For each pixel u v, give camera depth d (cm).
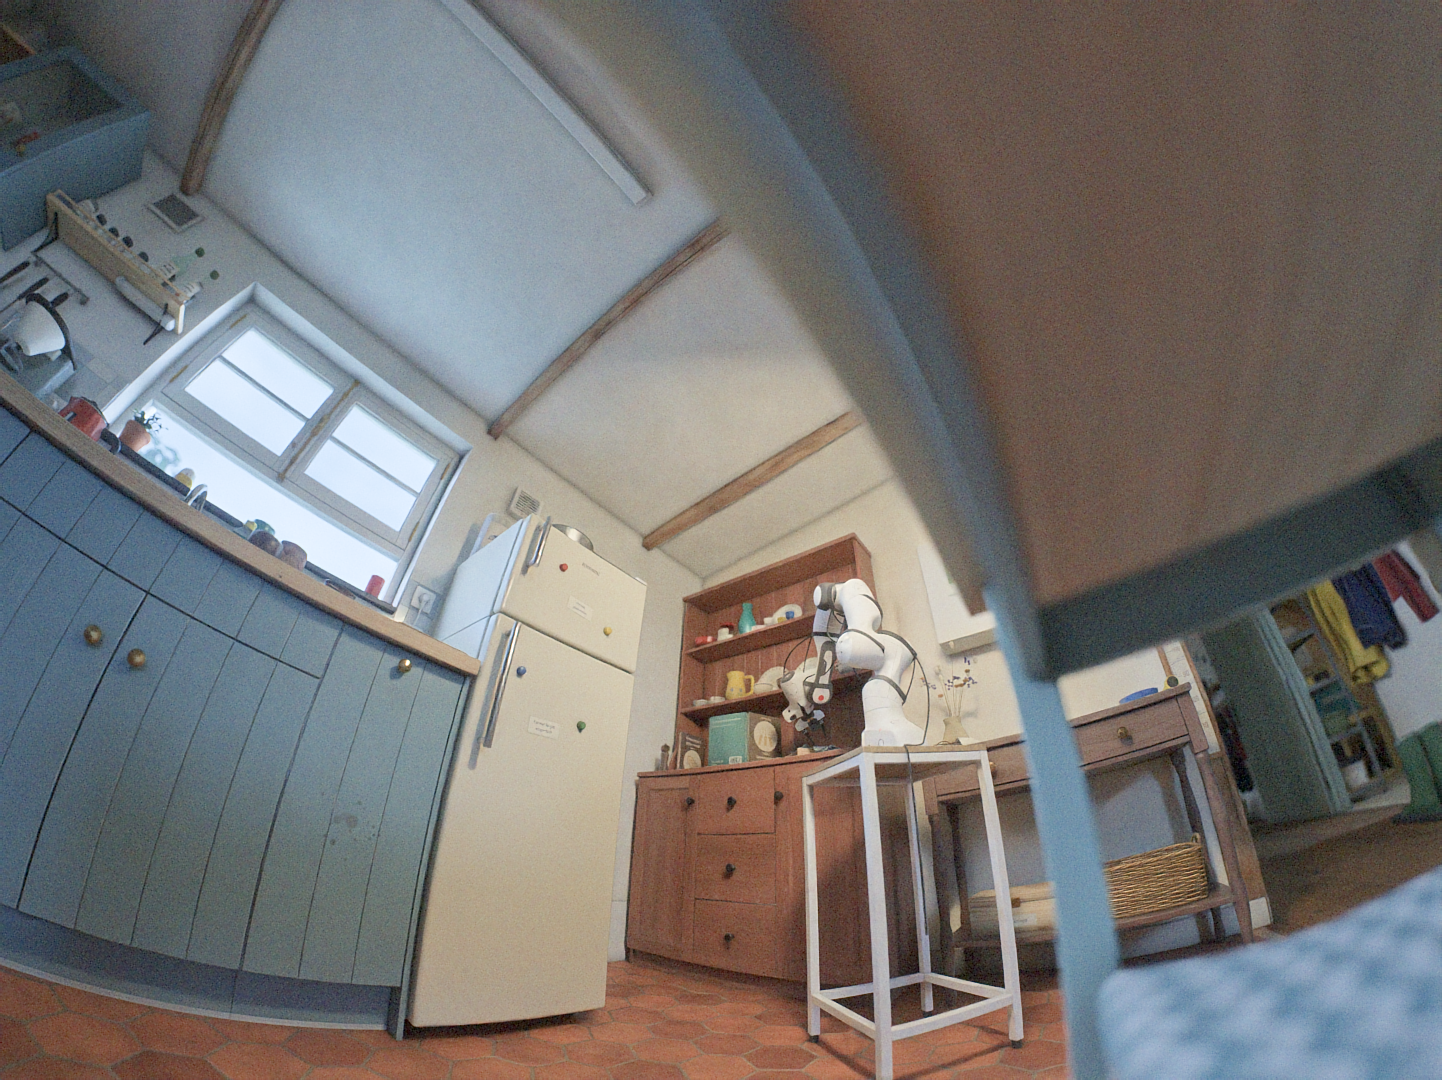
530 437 214.9
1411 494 19.1
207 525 60.5
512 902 87.6
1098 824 121.9
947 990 95.9
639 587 170.1
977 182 9.0
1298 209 7.1
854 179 9.3
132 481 48.3
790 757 162.6
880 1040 60.4
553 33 96.1
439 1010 61.9
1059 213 9.3
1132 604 35.5
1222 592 30.3
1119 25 5.3
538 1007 78.2
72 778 29.5
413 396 172.4
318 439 140.2
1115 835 116.4
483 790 95.0
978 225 9.9
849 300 22.6
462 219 136.3
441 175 122.7
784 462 235.2
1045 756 33.2
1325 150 5.5
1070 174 8.4
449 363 178.9
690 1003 109.2
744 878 146.8
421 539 168.3
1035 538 20.5
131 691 42.9
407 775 83.8
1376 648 112.5
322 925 55.3
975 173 8.8
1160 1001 13.7
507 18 89.4
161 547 53.6
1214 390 12.8
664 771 192.9
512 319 169.9
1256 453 14.9
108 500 45.4
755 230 19.8
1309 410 12.6
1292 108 5.1
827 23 6.5
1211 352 11.6
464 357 178.3
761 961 125.6
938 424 15.4
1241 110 5.8
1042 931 94.4
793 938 125.8
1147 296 10.6
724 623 257.2
